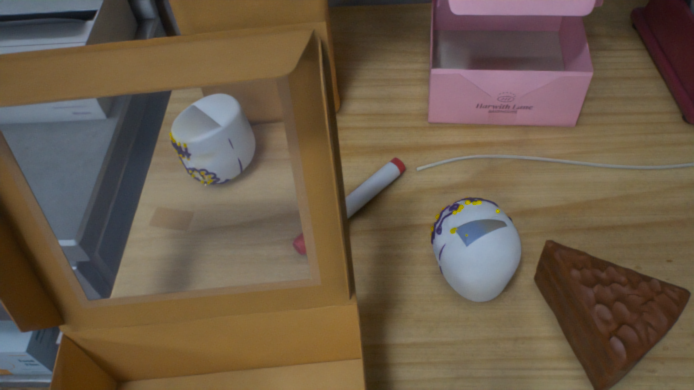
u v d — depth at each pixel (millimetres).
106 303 394
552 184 580
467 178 591
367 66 700
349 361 483
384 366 482
